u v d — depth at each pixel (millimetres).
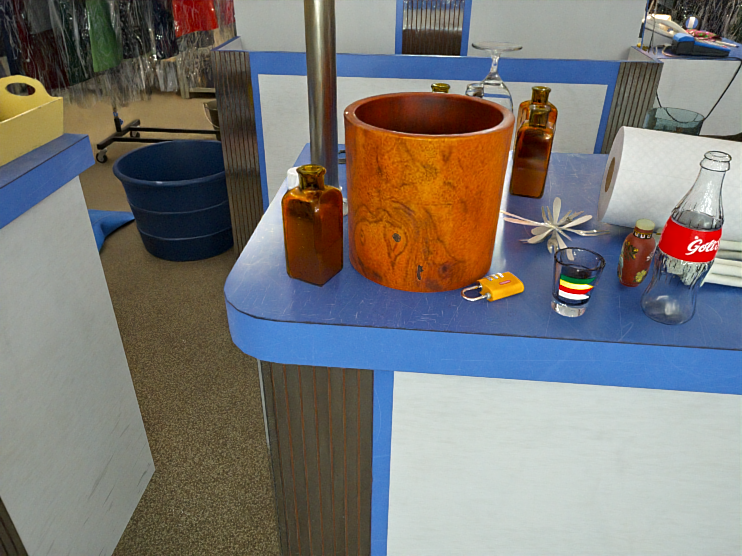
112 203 3091
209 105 3962
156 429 1710
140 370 1935
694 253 550
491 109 658
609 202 715
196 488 1532
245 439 1679
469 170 577
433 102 703
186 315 2210
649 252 631
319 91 735
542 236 748
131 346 2045
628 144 701
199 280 2429
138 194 2383
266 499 1504
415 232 608
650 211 707
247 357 1998
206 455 1627
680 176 682
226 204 2509
